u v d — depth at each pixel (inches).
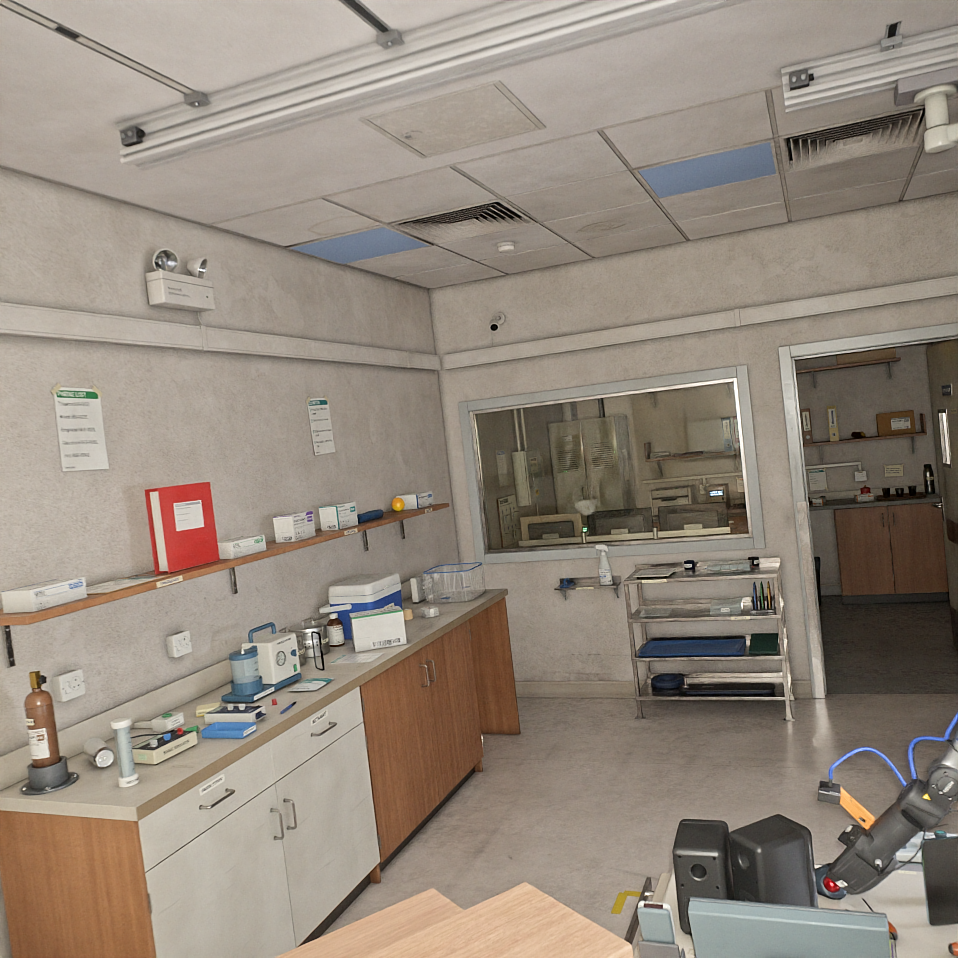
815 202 187.57
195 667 140.35
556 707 226.55
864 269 199.87
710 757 181.67
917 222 195.15
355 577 179.88
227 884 108.73
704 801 161.19
